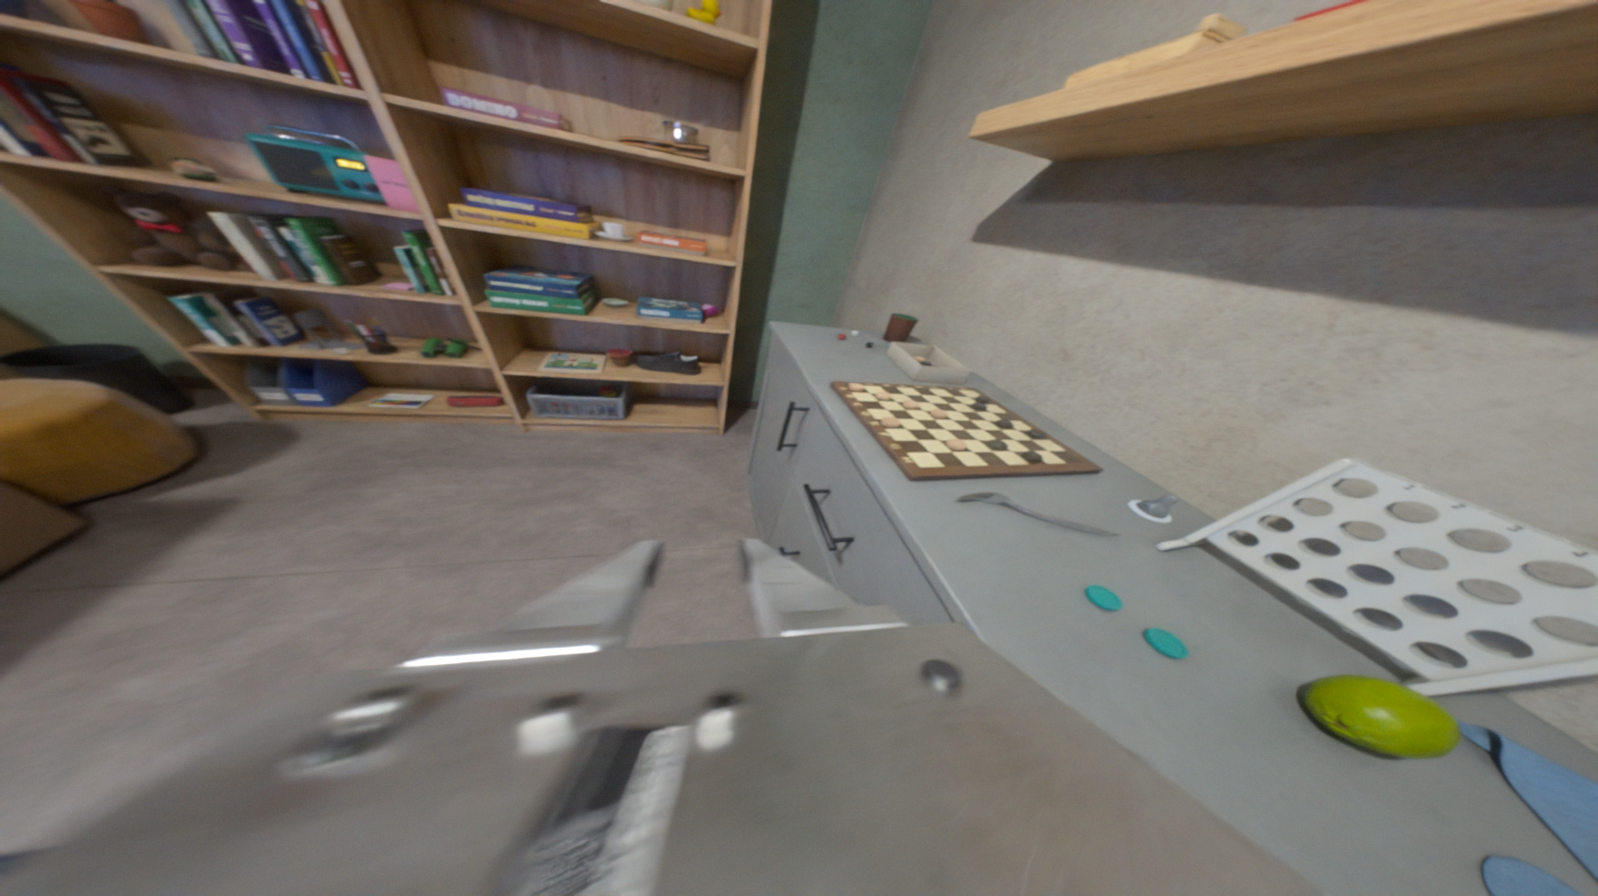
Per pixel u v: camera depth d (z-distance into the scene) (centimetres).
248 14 84.9
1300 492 36.9
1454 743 24.3
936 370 82.0
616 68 112.0
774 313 183.2
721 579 121.2
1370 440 40.9
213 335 127.7
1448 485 36.7
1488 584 34.9
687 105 120.8
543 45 106.3
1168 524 49.4
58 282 127.9
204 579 96.7
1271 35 33.2
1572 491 31.6
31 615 84.5
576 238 119.7
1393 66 29.5
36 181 97.4
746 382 212.2
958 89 103.9
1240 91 37.1
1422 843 23.1
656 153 106.0
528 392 161.7
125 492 114.3
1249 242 49.9
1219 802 23.2
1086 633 32.5
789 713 5.1
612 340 177.0
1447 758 28.0
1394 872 21.6
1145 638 32.9
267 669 82.9
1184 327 56.3
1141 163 61.8
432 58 104.6
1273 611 38.5
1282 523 46.9
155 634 85.1
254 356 143.5
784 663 6.3
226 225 107.6
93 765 67.2
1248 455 49.8
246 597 94.7
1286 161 46.9
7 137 89.1
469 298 125.8
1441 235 37.2
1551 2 22.4
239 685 79.8
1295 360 46.0
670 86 116.9
